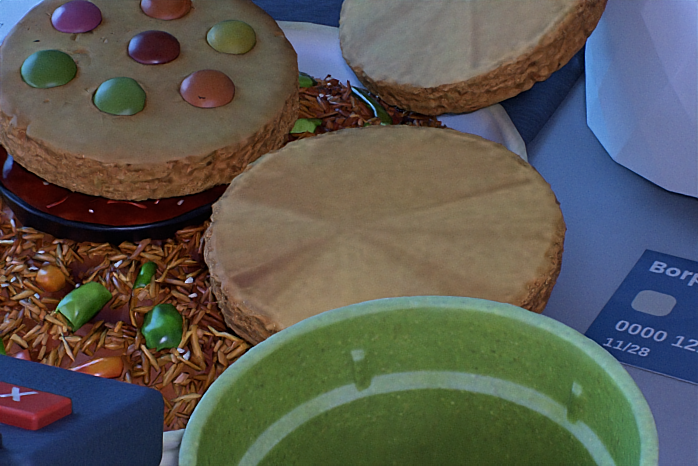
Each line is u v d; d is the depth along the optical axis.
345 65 0.526
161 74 0.444
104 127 0.426
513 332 0.353
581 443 0.345
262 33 0.462
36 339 0.403
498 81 0.461
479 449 0.369
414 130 0.428
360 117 0.469
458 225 0.397
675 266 0.500
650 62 0.493
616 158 0.525
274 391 0.353
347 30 0.499
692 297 0.487
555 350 0.347
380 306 0.358
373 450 0.370
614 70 0.510
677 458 0.432
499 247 0.390
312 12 0.640
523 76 0.462
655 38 0.486
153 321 0.400
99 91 0.434
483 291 0.378
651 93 0.498
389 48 0.485
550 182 0.546
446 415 0.367
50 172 0.428
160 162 0.421
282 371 0.353
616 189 0.539
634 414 0.323
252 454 0.349
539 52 0.458
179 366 0.393
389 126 0.431
